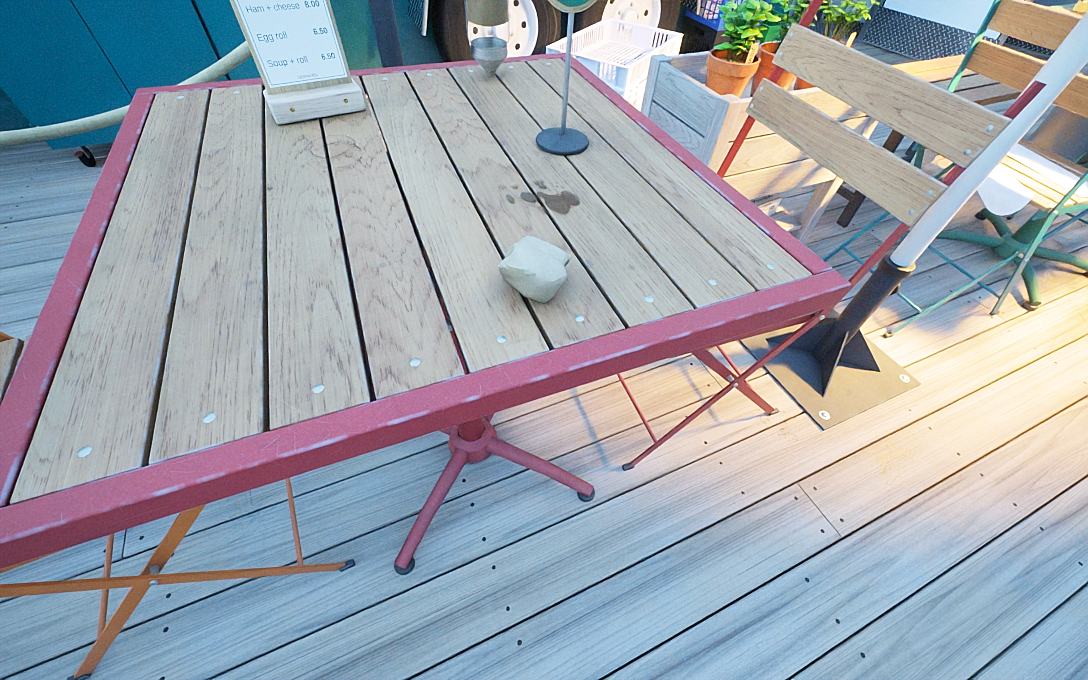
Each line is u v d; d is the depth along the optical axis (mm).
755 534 1005
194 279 397
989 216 1845
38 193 1717
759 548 985
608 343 370
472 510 1010
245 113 613
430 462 1079
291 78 583
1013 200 1146
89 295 379
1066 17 967
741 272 442
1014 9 1044
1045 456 1171
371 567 924
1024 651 881
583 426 1164
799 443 1161
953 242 1792
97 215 449
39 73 1555
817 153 787
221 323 365
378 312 382
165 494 276
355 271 414
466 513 1005
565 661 836
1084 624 917
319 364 343
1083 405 1287
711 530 1006
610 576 955
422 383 336
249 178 508
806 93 1109
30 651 808
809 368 1317
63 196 1712
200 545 936
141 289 386
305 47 572
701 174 561
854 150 731
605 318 390
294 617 861
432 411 321
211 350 347
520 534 981
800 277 439
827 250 1717
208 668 804
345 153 555
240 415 312
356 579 908
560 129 605
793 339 855
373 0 864
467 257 435
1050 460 1164
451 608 883
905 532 1023
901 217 677
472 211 486
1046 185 1171
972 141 595
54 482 276
